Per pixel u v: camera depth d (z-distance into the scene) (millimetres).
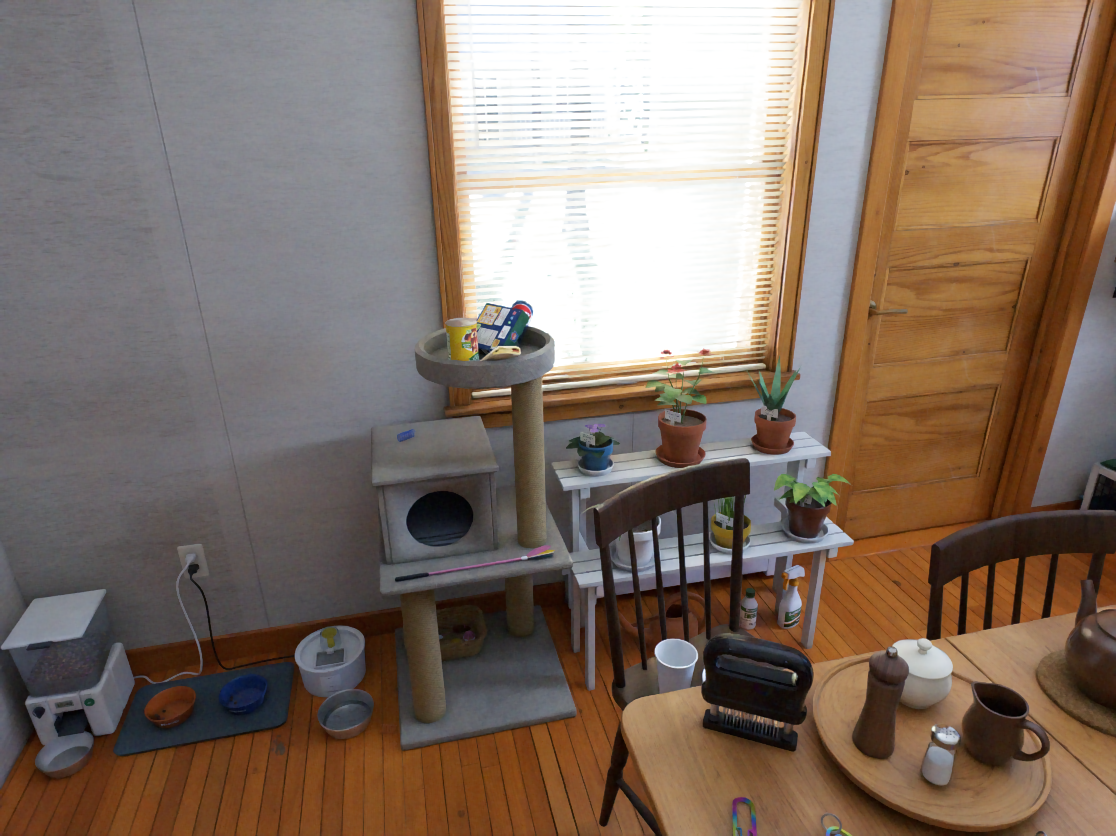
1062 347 2625
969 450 2857
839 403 2492
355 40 1763
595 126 2012
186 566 2118
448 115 1861
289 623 2344
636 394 2264
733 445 2300
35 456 1964
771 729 1078
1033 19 2236
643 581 2531
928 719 1063
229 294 1919
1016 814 919
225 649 2312
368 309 2018
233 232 1864
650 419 2362
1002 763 978
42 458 1970
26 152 1697
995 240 2502
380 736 2036
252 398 2039
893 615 2474
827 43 2008
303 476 2162
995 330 2661
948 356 2657
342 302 1994
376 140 1859
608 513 1455
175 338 1930
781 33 2090
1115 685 1062
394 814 1809
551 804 1827
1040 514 1388
